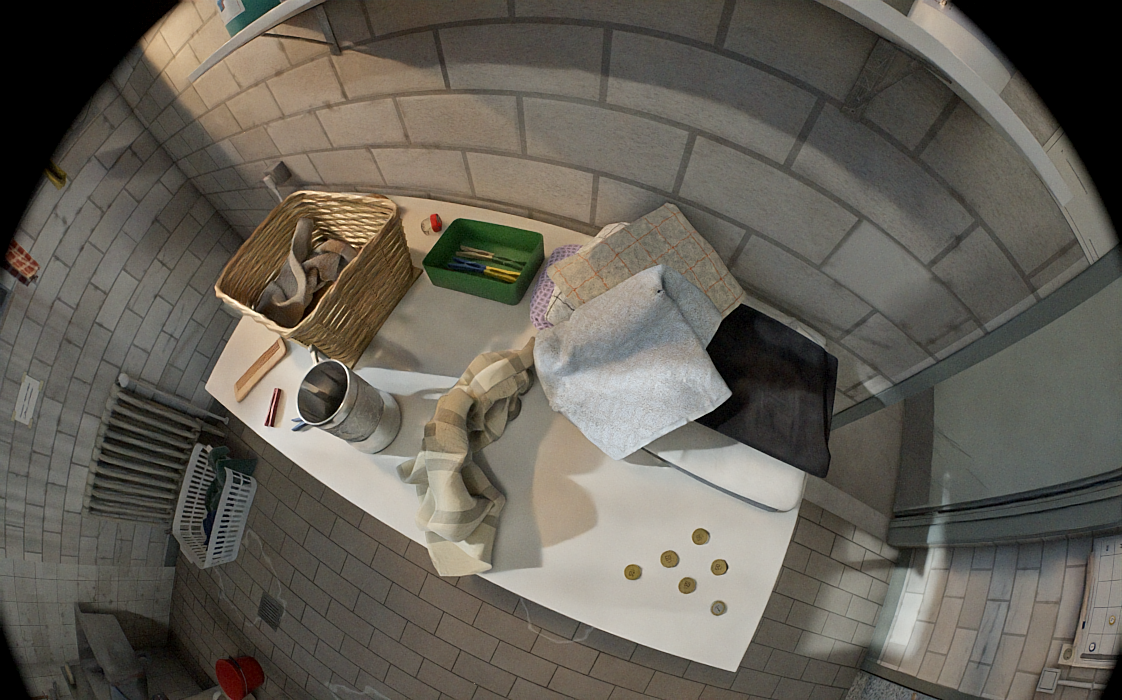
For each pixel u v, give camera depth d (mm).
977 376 869
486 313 540
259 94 298
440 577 1264
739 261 491
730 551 462
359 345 506
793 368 458
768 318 474
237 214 855
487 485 452
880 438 1389
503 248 567
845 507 1317
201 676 1061
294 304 500
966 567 784
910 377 462
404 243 466
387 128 431
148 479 905
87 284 354
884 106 140
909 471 1258
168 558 1146
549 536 468
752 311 476
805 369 458
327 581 1245
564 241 574
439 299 547
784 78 184
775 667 1170
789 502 433
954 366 360
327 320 400
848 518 1306
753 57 178
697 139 321
